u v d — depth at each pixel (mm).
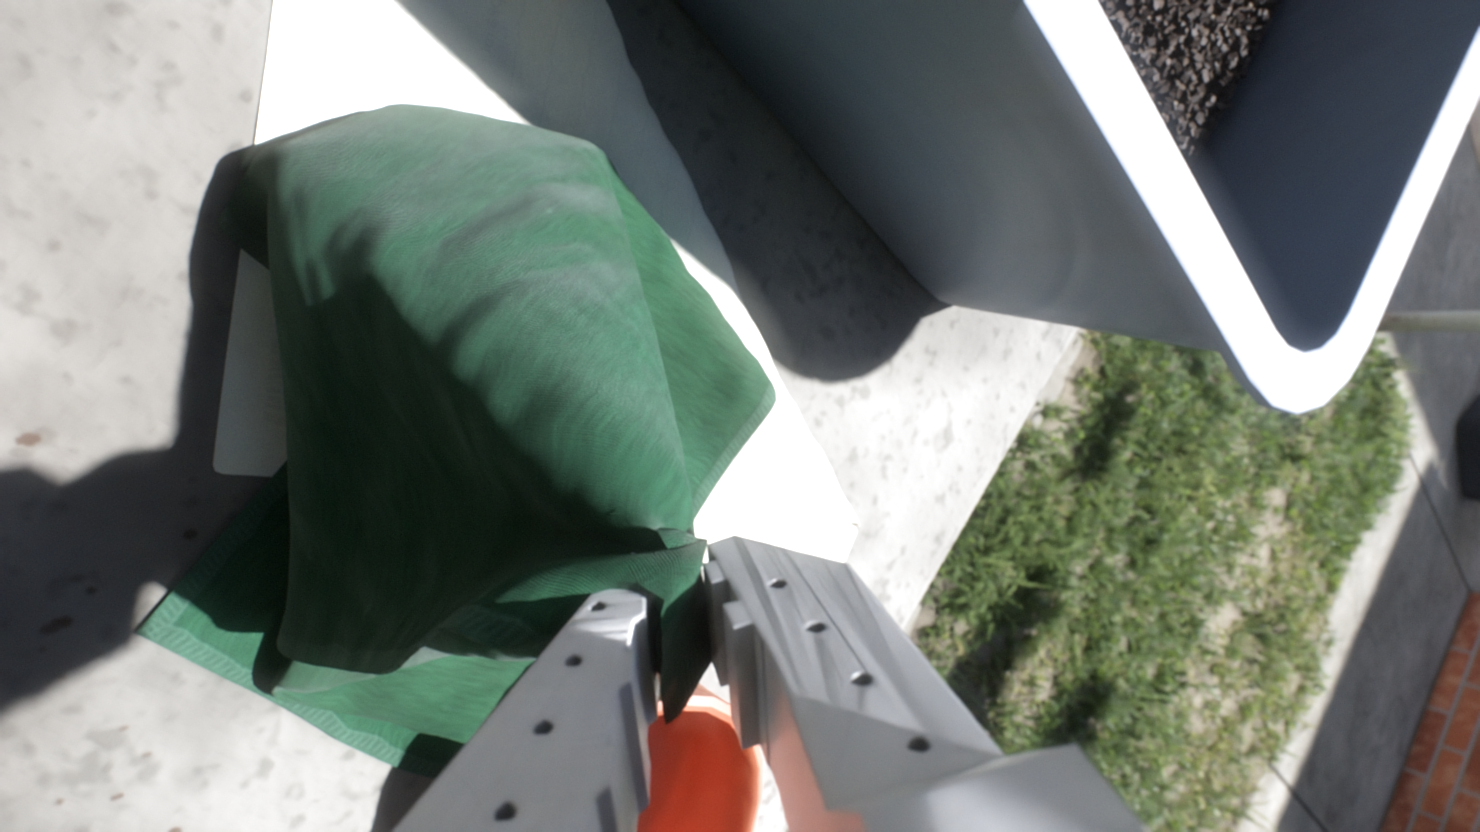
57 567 170
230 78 177
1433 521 2829
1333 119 252
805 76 219
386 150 168
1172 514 1850
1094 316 233
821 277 268
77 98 164
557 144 190
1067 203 197
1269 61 283
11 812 170
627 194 216
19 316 163
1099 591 1805
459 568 143
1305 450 2247
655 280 223
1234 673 2176
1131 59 245
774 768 96
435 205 157
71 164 165
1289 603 2305
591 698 83
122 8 167
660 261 222
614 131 216
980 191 215
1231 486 2048
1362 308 216
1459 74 235
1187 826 2122
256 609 188
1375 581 2616
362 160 164
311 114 185
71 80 164
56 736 173
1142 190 160
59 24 162
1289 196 246
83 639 173
